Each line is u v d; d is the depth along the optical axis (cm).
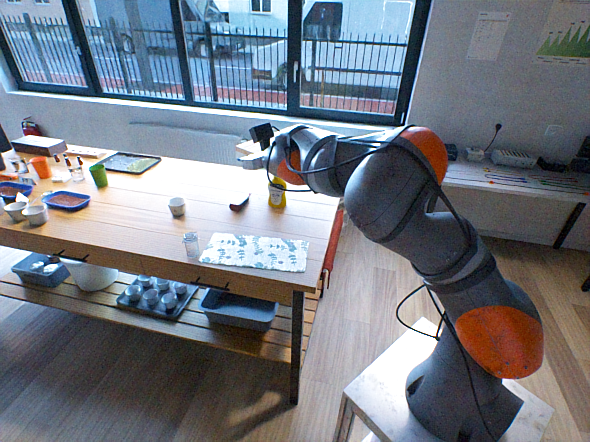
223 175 191.5
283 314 196.0
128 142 350.8
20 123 370.9
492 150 270.3
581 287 254.9
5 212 152.0
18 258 265.5
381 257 281.0
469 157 257.8
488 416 78.2
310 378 187.9
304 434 163.3
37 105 351.7
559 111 244.2
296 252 133.8
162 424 165.0
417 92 259.5
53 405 171.0
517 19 220.8
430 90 256.6
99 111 337.8
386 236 55.9
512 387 97.1
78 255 145.8
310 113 300.9
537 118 250.1
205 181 184.4
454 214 55.3
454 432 82.5
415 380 91.9
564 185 228.7
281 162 88.4
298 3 255.6
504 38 228.0
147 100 333.9
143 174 189.4
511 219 299.0
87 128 353.1
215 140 313.8
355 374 190.8
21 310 221.8
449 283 62.3
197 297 205.2
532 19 219.0
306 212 160.2
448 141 274.4
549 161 247.5
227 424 166.0
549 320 228.8
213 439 160.1
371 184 53.4
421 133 56.4
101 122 344.7
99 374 185.9
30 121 366.0
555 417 173.8
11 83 355.6
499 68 238.3
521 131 257.5
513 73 238.0
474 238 59.8
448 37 235.2
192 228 146.0
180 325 187.1
